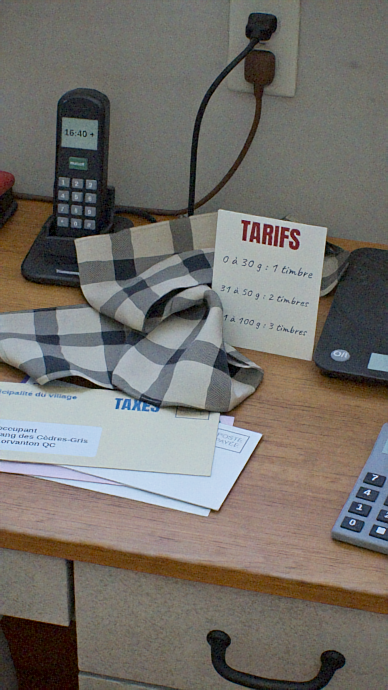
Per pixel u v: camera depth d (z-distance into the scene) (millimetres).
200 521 1309
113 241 1568
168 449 1373
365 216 1658
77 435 1386
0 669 1807
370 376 1436
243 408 1428
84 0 1587
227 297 1484
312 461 1371
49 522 1305
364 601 1255
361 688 1336
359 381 1462
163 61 1607
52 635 2121
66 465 1356
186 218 1568
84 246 1553
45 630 2119
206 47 1587
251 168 1656
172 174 1682
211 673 1366
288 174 1650
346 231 1674
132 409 1416
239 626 1325
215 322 1442
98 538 1291
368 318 1507
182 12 1571
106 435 1387
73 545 1291
